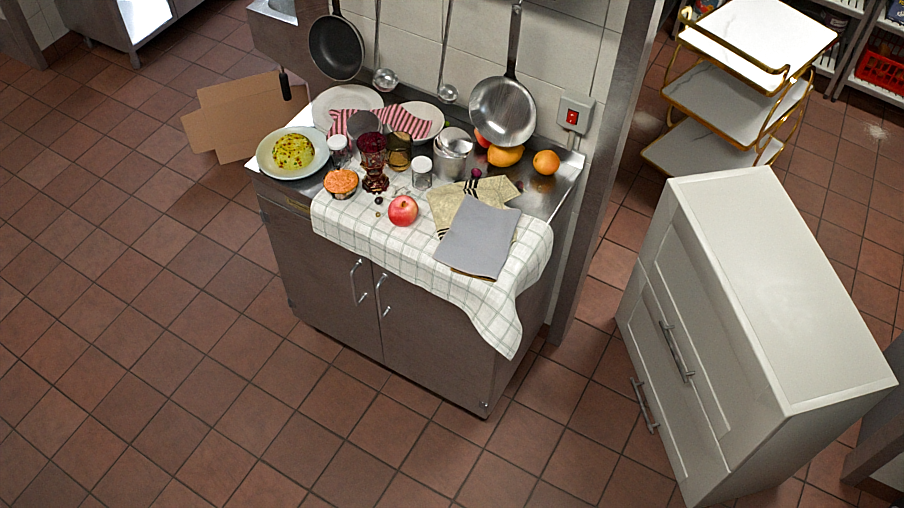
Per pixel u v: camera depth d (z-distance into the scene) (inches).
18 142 121.27
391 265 65.98
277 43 90.25
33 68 135.07
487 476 86.00
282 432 88.89
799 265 69.99
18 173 116.36
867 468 80.31
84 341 96.09
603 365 95.99
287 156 67.91
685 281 76.82
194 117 108.12
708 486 76.66
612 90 61.56
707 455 76.11
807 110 131.26
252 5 88.58
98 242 107.25
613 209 113.74
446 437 89.12
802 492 84.62
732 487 78.21
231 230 109.30
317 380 93.75
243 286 102.83
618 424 90.62
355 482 85.12
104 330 97.46
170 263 105.03
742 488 80.27
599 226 79.84
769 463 73.00
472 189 66.64
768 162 116.76
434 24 66.94
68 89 130.67
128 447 86.71
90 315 98.86
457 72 70.05
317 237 72.74
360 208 66.03
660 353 86.53
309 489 84.44
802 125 128.48
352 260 72.32
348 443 88.30
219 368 94.35
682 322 78.75
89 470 84.33
